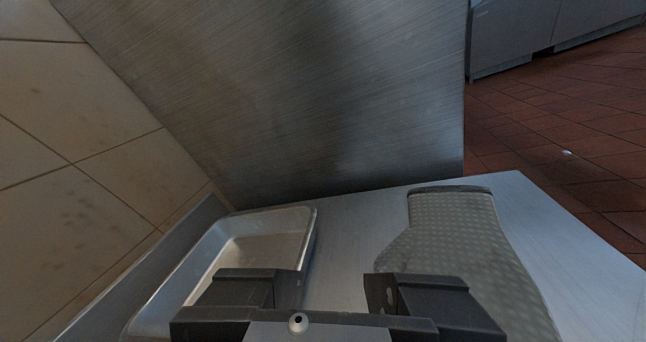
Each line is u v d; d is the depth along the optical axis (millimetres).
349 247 387
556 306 237
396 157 478
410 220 368
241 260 469
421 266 289
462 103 386
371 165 505
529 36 2399
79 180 419
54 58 431
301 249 344
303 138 500
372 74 386
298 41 380
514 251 274
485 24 2396
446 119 407
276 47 394
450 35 334
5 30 395
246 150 561
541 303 227
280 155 547
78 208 411
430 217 348
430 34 337
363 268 342
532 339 207
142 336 329
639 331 214
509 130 1711
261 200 676
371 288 125
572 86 1905
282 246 455
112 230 444
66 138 417
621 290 236
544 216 314
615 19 2262
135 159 502
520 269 254
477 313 65
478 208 333
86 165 431
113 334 402
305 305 329
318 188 590
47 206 383
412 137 442
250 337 54
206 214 601
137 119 523
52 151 400
